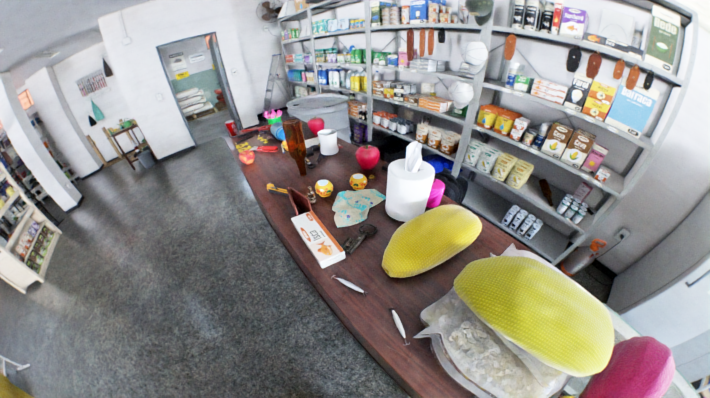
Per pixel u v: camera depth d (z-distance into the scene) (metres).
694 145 0.405
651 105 0.466
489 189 2.027
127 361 0.851
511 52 0.916
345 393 0.888
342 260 0.595
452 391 0.313
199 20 2.138
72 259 1.488
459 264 0.562
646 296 0.620
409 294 0.506
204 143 3.594
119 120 3.174
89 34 1.438
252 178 0.936
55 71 1.640
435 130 1.813
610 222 1.111
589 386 0.209
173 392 0.771
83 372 0.640
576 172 0.987
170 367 0.902
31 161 1.391
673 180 0.606
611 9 0.433
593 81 0.671
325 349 1.098
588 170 0.951
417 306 0.479
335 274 0.561
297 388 0.906
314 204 0.781
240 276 1.499
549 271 0.302
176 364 0.927
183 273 1.497
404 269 0.503
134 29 1.648
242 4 2.718
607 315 0.214
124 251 1.644
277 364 1.015
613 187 0.839
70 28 0.908
